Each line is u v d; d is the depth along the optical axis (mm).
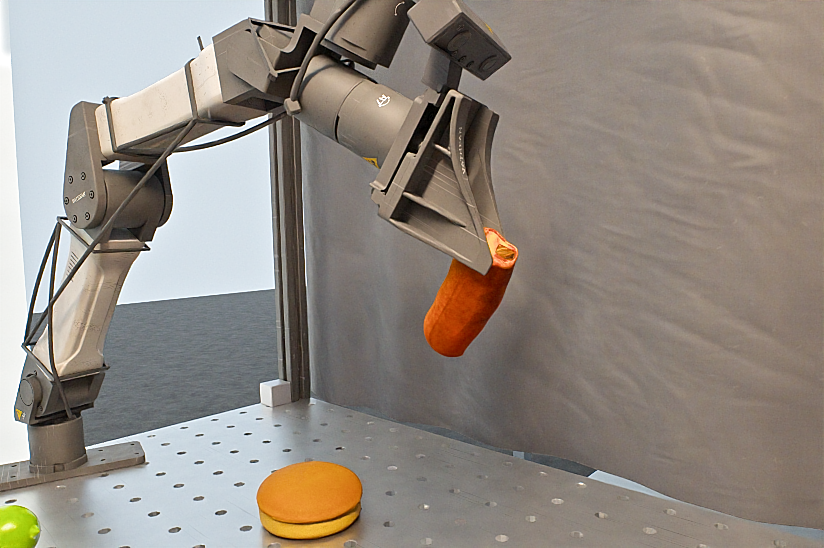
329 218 994
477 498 646
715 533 554
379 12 427
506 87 747
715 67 571
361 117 437
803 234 537
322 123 458
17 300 2035
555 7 704
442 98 409
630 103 644
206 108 515
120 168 651
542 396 760
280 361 1047
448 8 368
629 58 641
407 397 908
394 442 826
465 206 414
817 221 531
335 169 978
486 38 417
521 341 765
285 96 483
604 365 694
